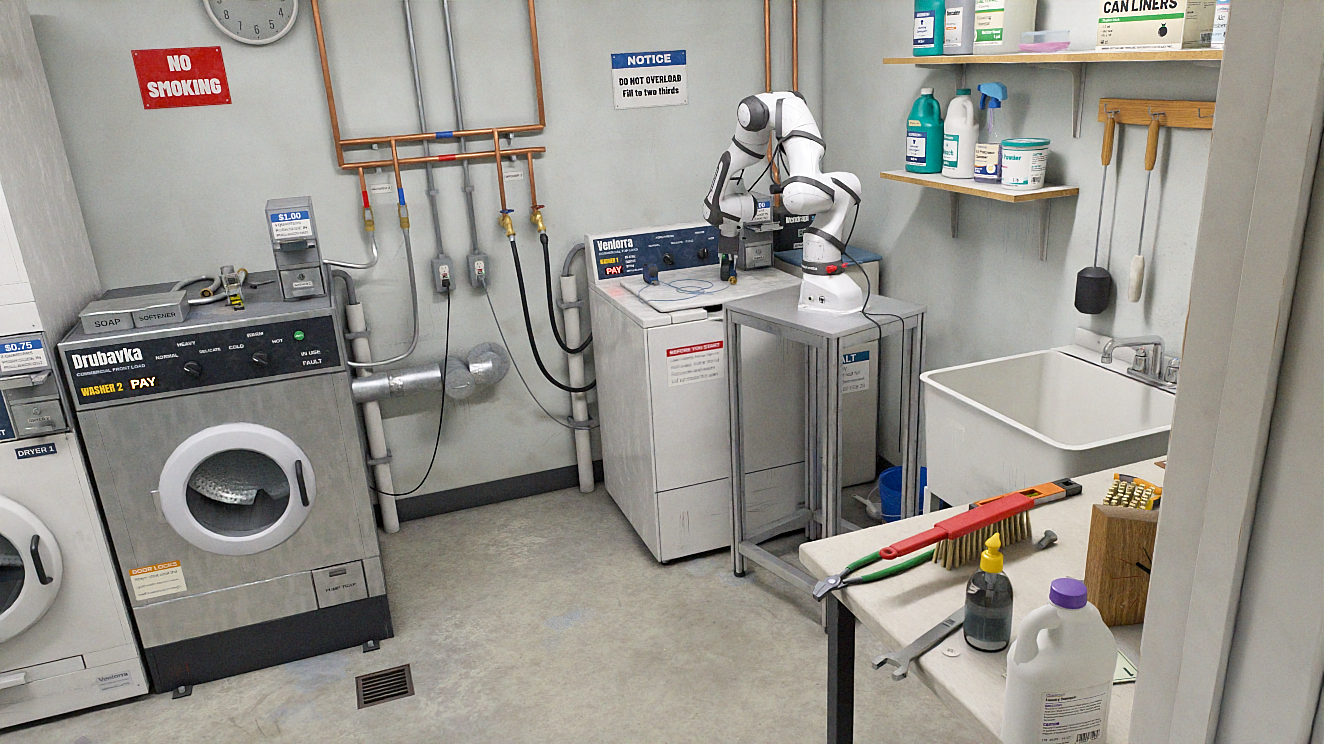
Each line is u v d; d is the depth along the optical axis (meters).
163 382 2.502
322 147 3.207
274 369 2.591
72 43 2.874
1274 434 0.656
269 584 2.770
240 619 2.771
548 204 3.539
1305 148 0.591
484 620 3.027
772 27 3.639
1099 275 2.483
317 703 2.674
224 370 2.546
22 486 2.440
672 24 3.500
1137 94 2.347
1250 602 0.697
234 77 3.053
